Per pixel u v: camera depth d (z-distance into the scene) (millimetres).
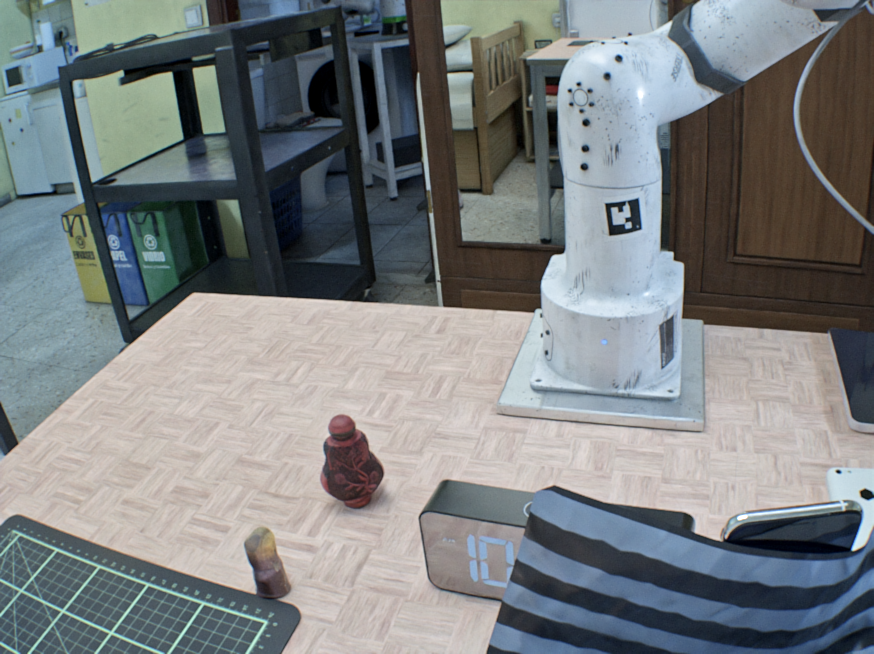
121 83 1939
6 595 434
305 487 542
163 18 2466
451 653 394
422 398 638
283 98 4090
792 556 277
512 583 333
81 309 2811
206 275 2461
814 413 555
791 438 531
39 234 3925
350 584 450
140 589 446
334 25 2009
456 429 593
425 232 3157
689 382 597
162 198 1821
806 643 305
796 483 484
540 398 600
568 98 513
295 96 4216
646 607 306
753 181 1556
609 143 511
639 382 587
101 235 1976
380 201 3608
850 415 528
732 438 542
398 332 750
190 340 777
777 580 281
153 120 2713
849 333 640
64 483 559
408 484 537
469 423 599
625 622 316
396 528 495
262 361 721
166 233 2544
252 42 1601
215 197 1756
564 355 599
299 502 527
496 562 409
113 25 2545
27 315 2826
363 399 645
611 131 505
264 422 625
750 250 1640
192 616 425
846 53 1329
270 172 1755
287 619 422
